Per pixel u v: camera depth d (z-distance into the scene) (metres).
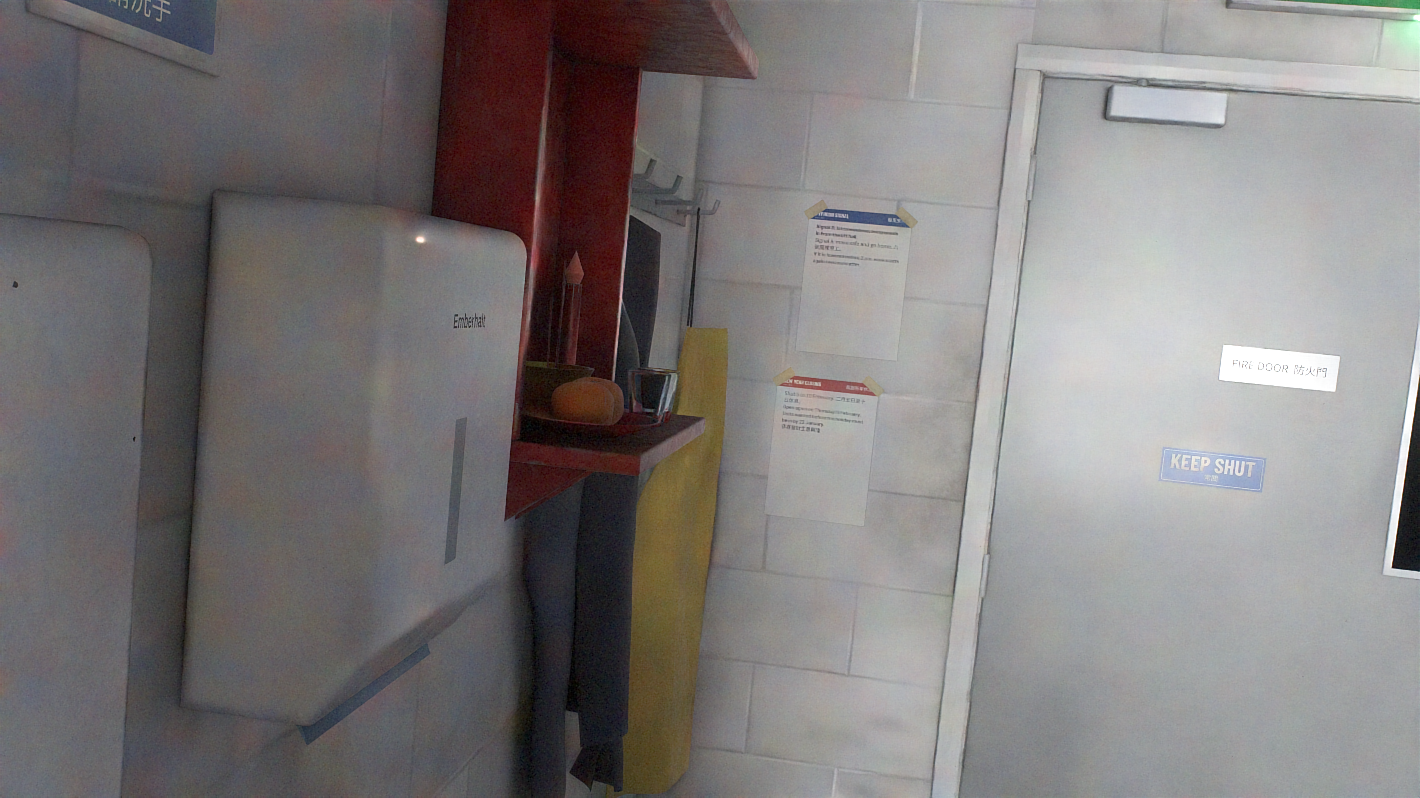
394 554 0.838
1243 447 2.550
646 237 1.777
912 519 2.653
